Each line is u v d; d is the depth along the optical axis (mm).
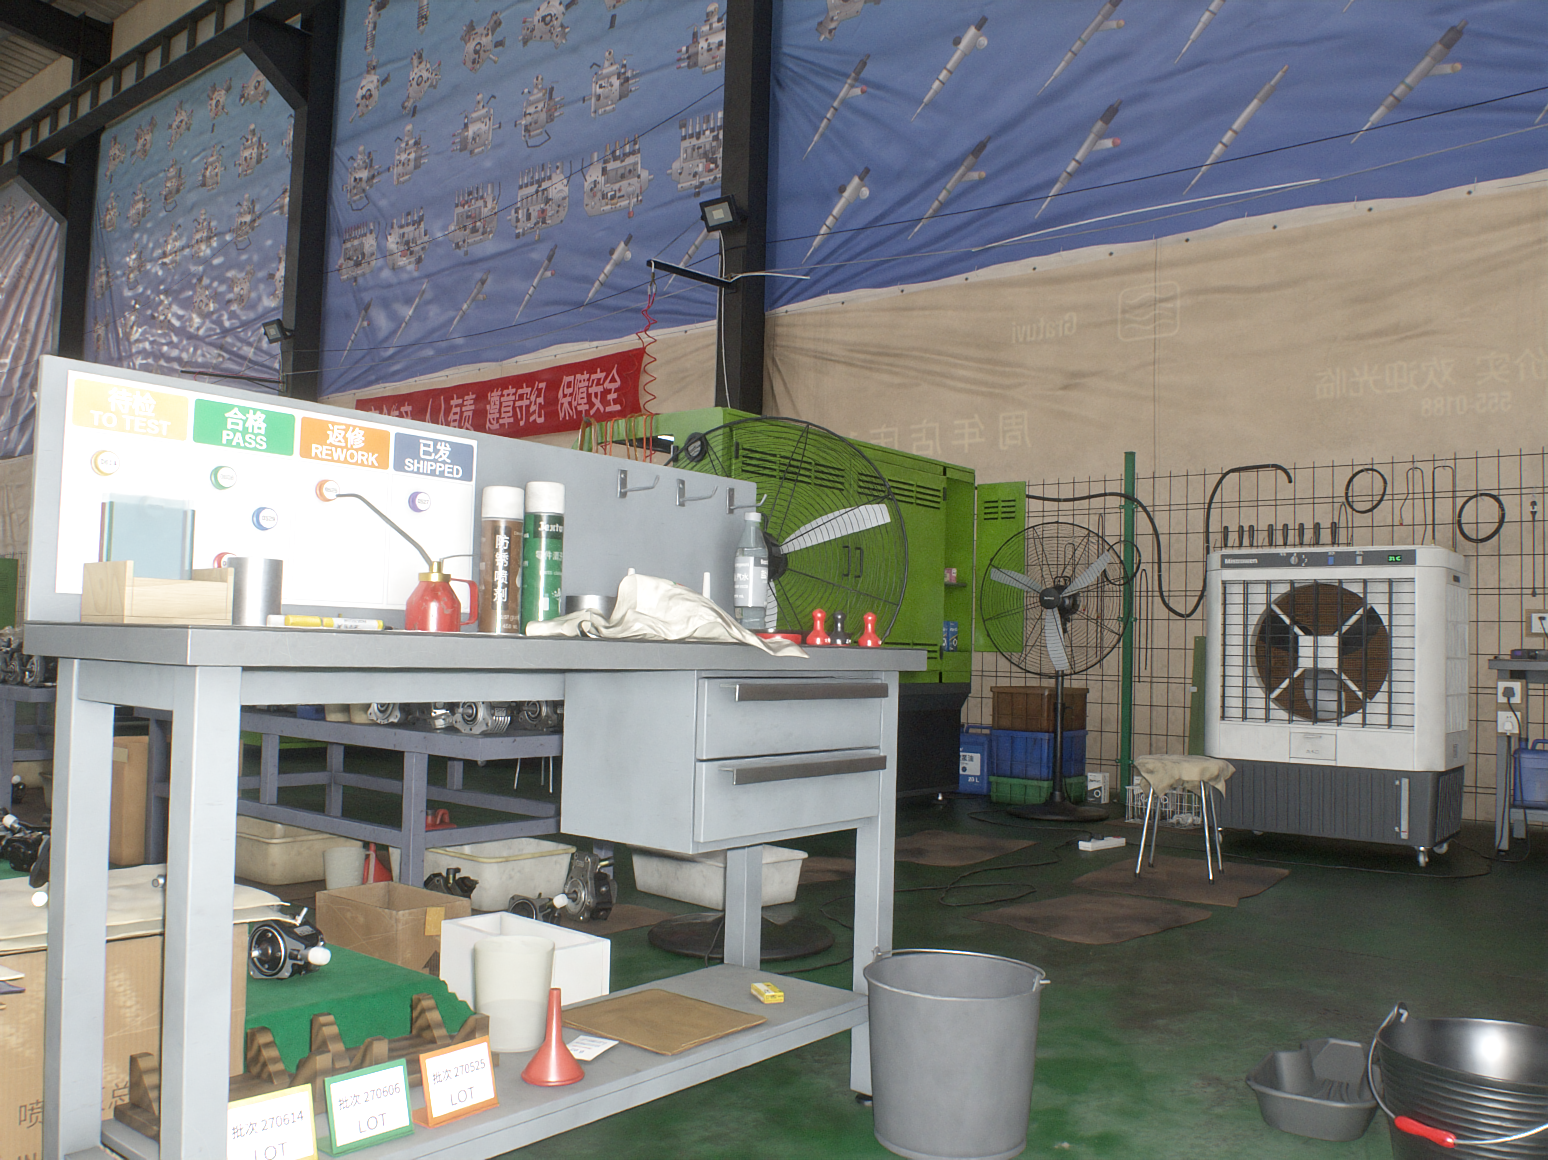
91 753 1472
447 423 11558
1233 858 5058
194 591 1458
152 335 15461
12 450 18176
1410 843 4880
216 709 1286
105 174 16793
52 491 1501
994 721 6851
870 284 8749
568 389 10565
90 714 1471
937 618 6476
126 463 1569
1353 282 6753
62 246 16700
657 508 2316
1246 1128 2118
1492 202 6349
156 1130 1448
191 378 14806
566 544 2144
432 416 11692
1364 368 6699
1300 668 5220
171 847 1286
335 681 1739
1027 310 7991
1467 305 6388
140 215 15935
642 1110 2151
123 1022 1603
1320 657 5116
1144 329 7489
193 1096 1258
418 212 12072
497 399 11111
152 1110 1492
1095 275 7713
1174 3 7416
